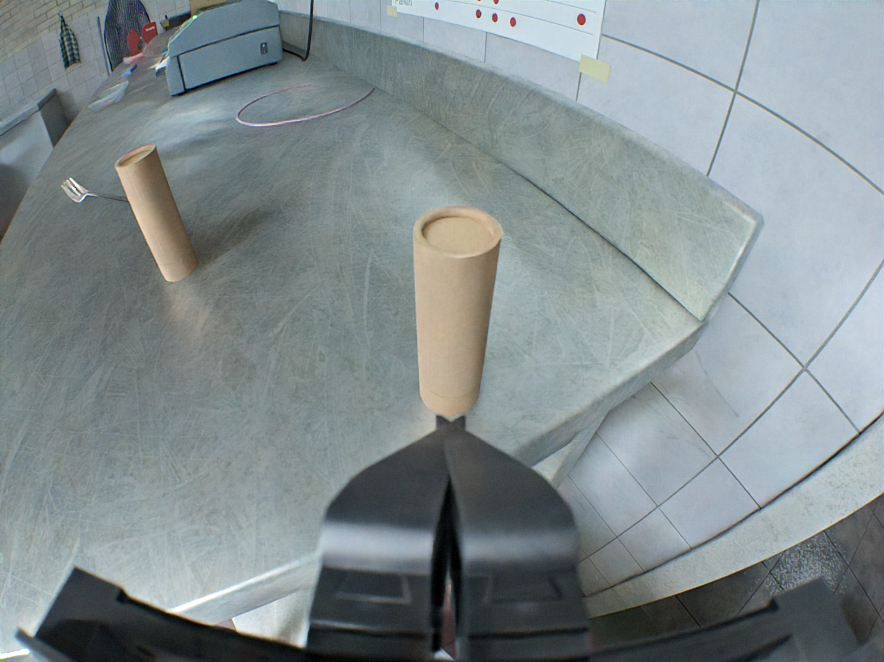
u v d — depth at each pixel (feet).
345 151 1.507
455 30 1.497
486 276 0.564
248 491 0.690
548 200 1.302
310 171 1.408
